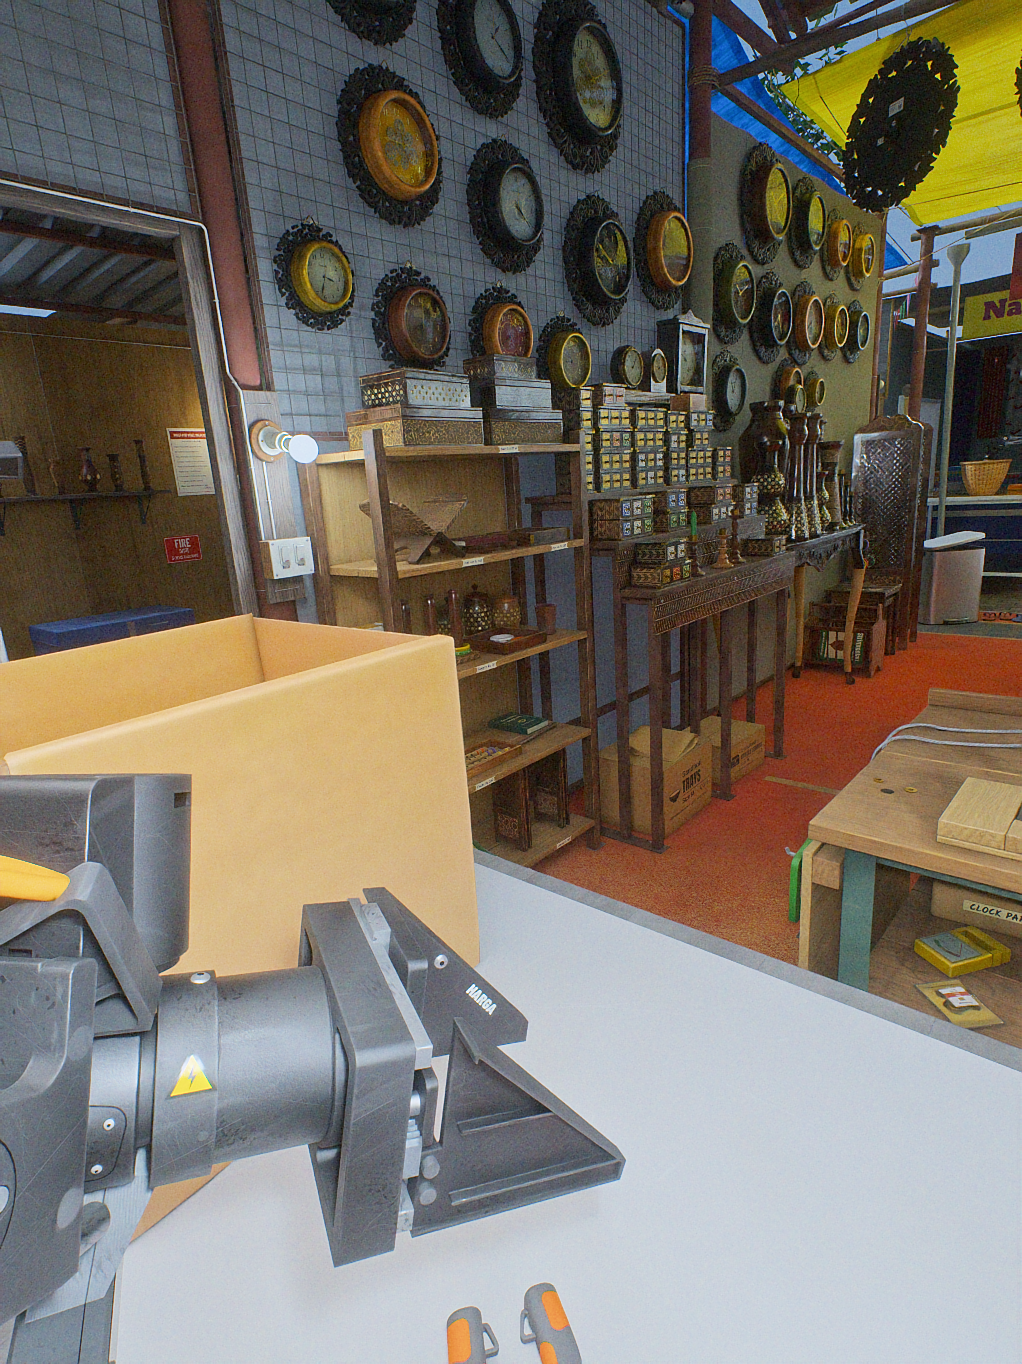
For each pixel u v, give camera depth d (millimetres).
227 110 1684
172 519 4931
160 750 467
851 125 2848
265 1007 245
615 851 2600
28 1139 173
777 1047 623
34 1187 174
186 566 5039
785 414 3639
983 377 9612
